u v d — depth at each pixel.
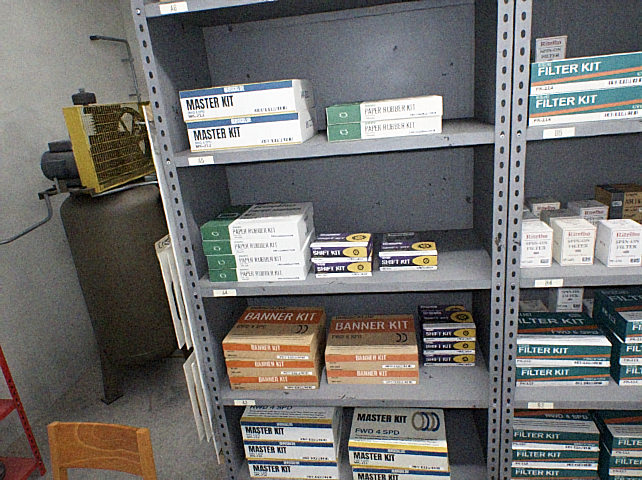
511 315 1.246
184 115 1.269
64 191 2.427
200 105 1.252
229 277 1.372
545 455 1.470
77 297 3.284
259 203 1.688
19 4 2.889
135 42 4.083
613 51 1.405
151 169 3.028
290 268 1.331
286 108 1.215
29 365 2.829
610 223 1.235
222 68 1.577
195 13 1.275
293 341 1.429
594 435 1.416
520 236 1.172
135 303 2.768
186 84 1.395
